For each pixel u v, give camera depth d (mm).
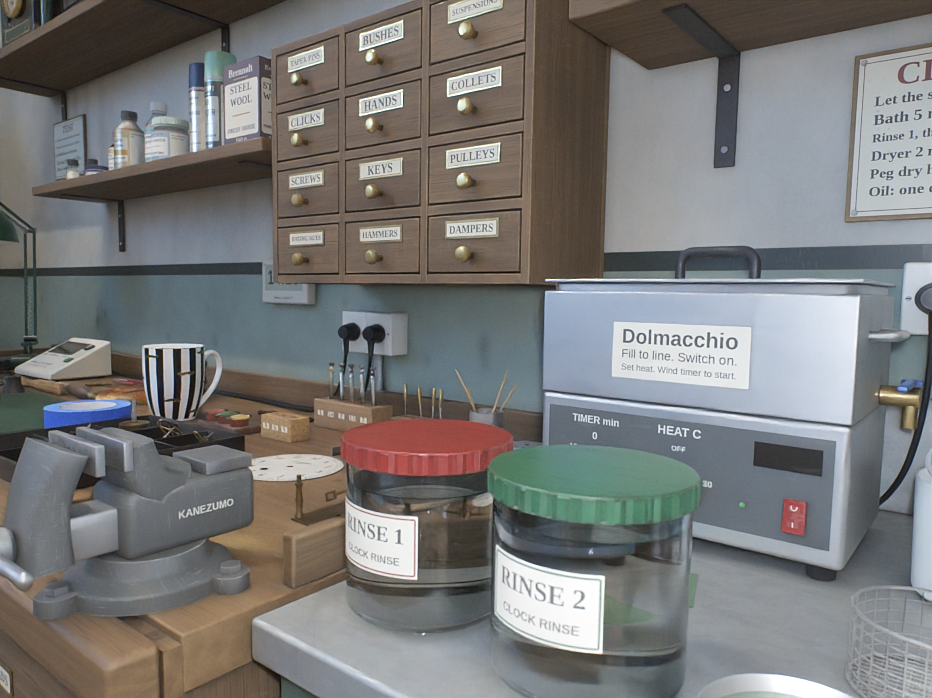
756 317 542
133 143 1454
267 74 1147
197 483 509
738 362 553
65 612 454
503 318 1017
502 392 1026
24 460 455
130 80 1672
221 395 1416
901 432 695
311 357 1302
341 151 953
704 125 817
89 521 459
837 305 506
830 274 742
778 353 533
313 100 984
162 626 448
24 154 2111
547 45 769
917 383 582
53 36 1482
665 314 589
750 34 730
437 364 1104
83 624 445
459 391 1078
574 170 834
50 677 490
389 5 1123
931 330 639
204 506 513
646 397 604
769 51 768
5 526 450
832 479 515
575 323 644
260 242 1382
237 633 465
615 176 893
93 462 442
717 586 519
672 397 589
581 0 689
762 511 548
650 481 362
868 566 562
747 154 789
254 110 1148
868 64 703
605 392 629
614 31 728
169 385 1107
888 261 708
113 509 472
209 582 490
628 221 885
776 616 471
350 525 452
